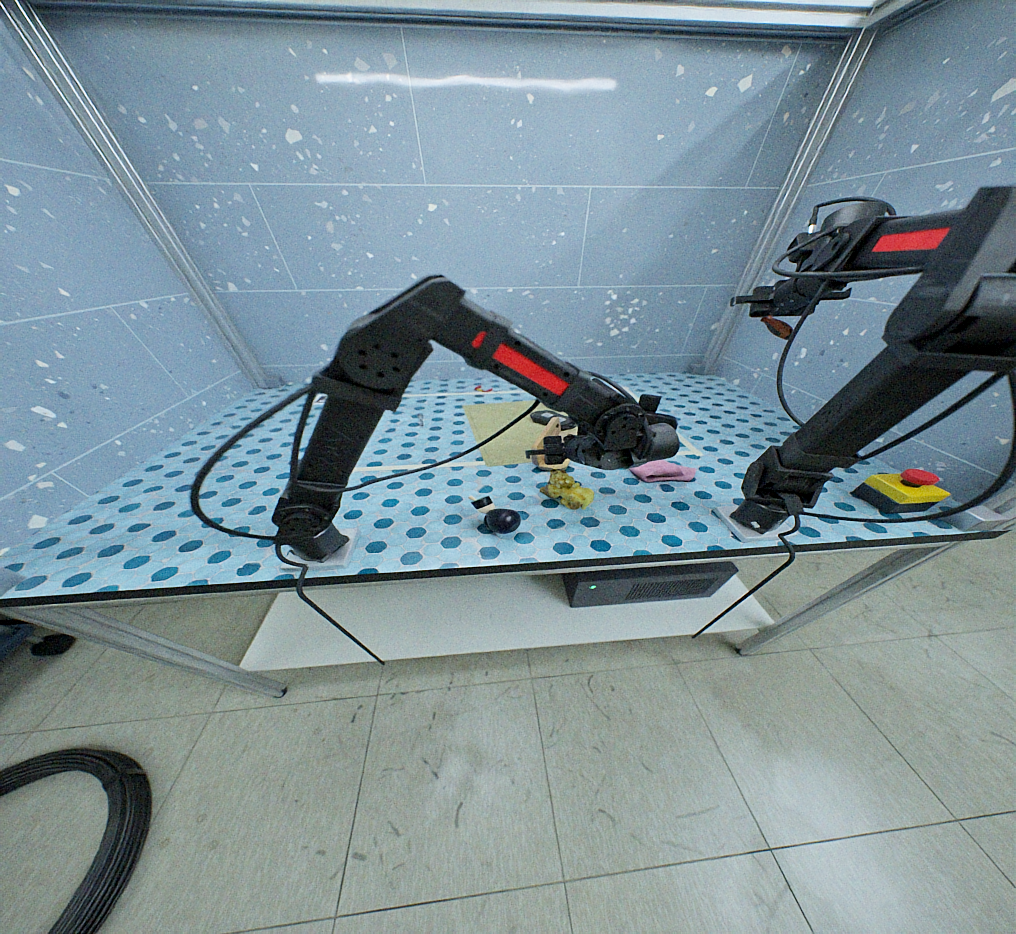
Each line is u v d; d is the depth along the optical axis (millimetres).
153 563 474
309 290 899
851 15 614
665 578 917
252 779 851
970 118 530
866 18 613
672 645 1133
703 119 718
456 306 246
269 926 667
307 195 757
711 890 702
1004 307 238
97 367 634
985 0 504
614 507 573
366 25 595
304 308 931
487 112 685
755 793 826
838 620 1207
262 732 934
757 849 750
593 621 993
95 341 634
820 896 695
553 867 729
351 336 246
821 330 788
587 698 1001
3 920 674
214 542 508
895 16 596
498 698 1002
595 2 581
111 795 781
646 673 1059
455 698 1003
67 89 599
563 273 919
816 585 1331
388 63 629
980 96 517
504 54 632
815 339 804
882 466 676
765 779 848
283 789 835
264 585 459
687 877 717
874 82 647
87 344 621
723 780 847
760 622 989
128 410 682
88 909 651
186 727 944
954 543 566
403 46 616
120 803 770
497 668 1073
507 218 818
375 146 708
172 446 755
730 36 638
